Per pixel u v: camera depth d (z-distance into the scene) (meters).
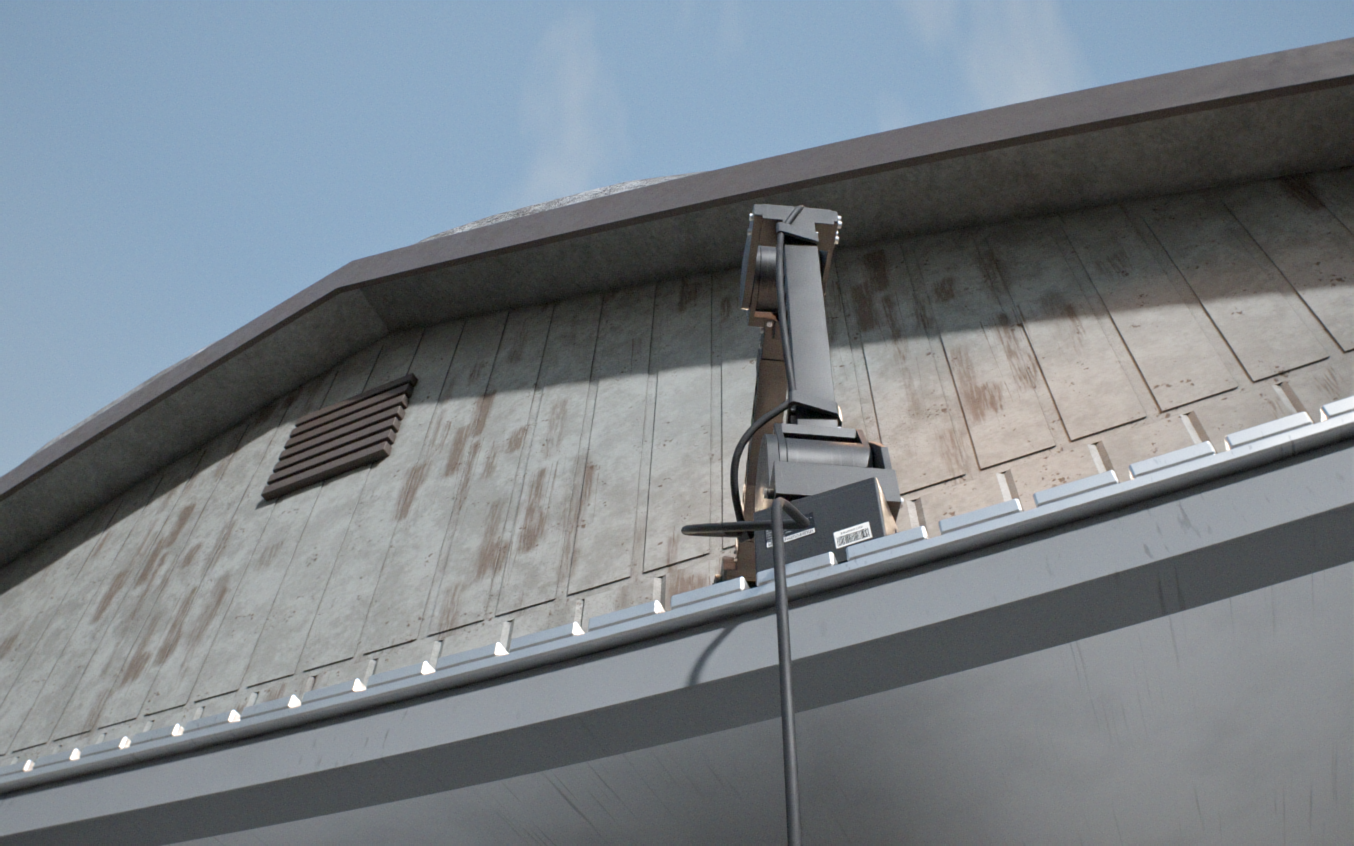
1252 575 0.546
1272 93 2.702
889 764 0.731
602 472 3.306
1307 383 2.365
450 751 0.654
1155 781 0.746
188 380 4.568
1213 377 2.511
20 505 4.755
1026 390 2.770
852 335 3.304
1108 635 0.645
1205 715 0.696
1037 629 0.573
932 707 0.690
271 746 0.714
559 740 0.643
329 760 0.680
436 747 0.653
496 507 3.408
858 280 3.519
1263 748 0.722
